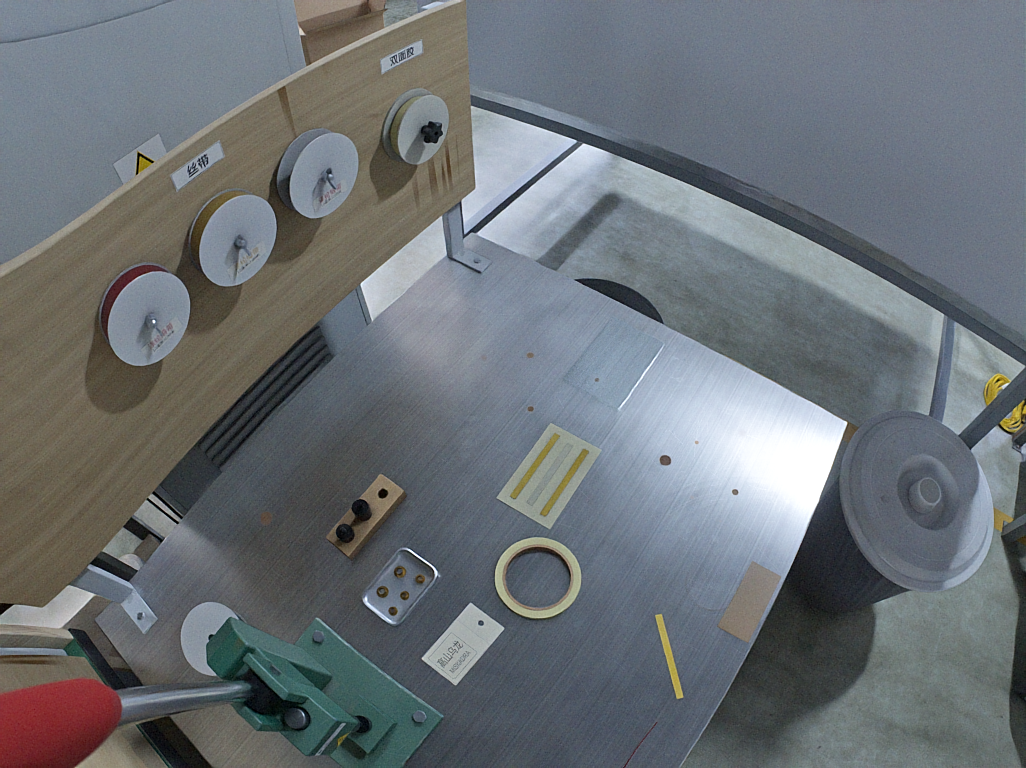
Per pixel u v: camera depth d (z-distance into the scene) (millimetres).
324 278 680
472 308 889
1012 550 1433
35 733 123
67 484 432
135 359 437
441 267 940
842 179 954
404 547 663
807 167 984
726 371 835
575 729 542
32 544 419
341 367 815
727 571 657
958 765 1082
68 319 378
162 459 550
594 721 548
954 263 909
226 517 664
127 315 410
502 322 874
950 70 683
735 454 754
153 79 498
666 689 571
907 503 1068
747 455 753
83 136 462
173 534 639
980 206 799
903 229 940
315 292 677
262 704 326
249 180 503
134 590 579
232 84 599
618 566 660
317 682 515
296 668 458
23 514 401
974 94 684
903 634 1302
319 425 756
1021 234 776
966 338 1982
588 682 576
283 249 594
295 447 734
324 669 542
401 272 2043
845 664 1266
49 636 491
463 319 875
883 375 1848
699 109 1031
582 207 2291
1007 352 954
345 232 673
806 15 767
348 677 551
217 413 610
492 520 690
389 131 641
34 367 365
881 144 854
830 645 1303
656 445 759
